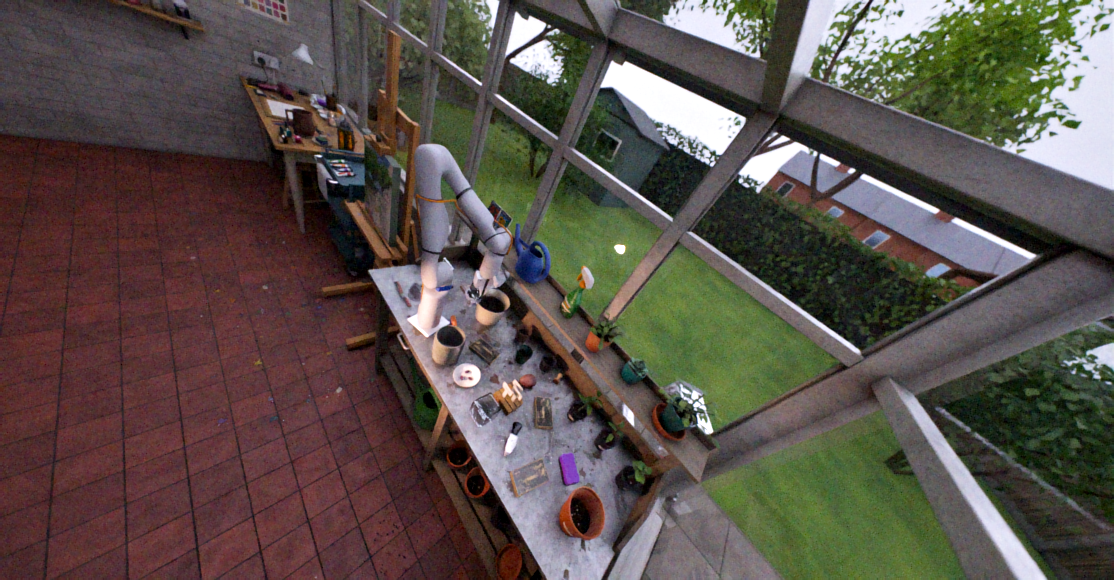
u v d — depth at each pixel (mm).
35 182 1762
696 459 891
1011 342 551
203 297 1694
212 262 1873
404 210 1509
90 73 1951
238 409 1393
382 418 1633
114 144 2207
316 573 1132
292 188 2111
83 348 1315
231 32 2208
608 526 929
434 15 1531
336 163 2003
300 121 1992
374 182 1525
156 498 1099
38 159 1876
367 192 1639
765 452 896
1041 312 522
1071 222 479
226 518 1136
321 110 2484
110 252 1656
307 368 1655
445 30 3943
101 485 1067
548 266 1130
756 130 737
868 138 607
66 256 1549
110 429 1175
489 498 1396
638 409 942
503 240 910
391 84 1228
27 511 967
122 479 1097
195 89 2279
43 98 1904
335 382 1665
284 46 2428
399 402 1736
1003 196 516
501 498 857
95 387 1242
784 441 853
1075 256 489
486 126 1519
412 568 1254
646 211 986
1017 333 544
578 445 1098
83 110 2027
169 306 1585
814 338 755
